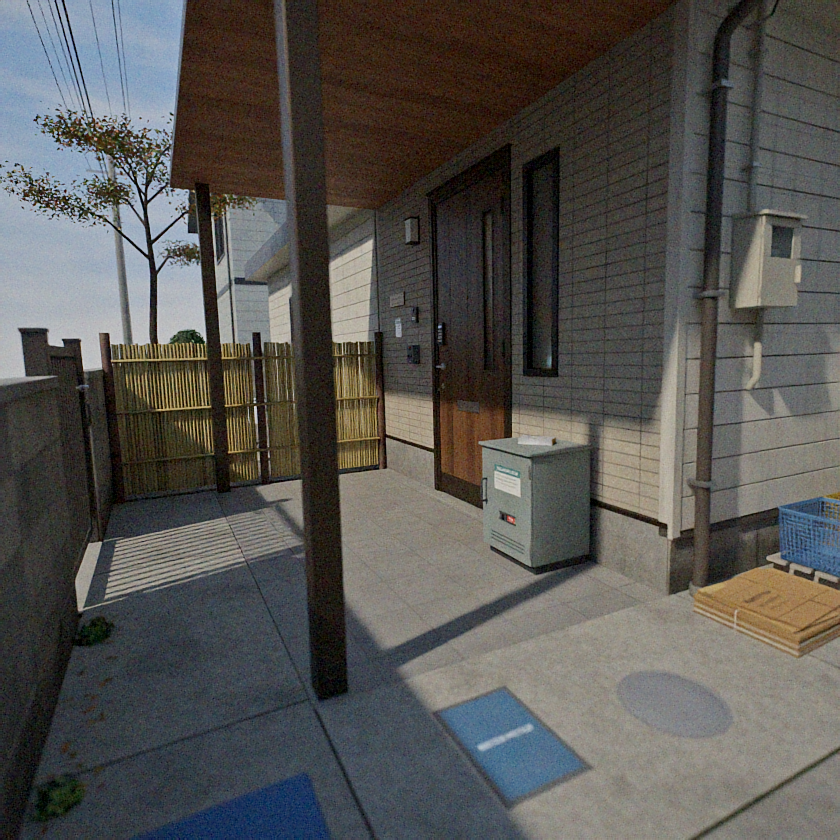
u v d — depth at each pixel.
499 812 1.283
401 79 2.650
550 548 2.631
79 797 1.344
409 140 3.398
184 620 2.264
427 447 4.394
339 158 3.675
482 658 1.922
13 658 1.326
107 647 2.071
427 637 2.073
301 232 1.541
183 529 3.480
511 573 2.650
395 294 4.713
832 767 1.403
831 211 2.634
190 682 1.830
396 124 3.159
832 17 2.402
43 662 1.628
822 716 1.591
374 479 4.734
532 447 2.675
